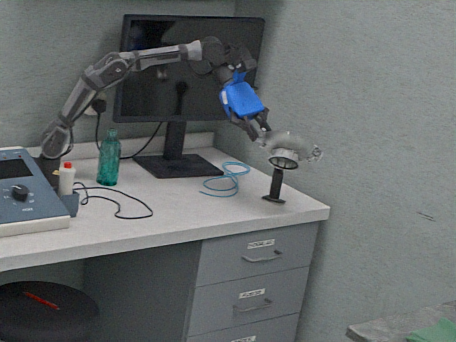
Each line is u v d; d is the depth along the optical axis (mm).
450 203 2942
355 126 3171
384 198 3130
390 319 2601
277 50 3378
